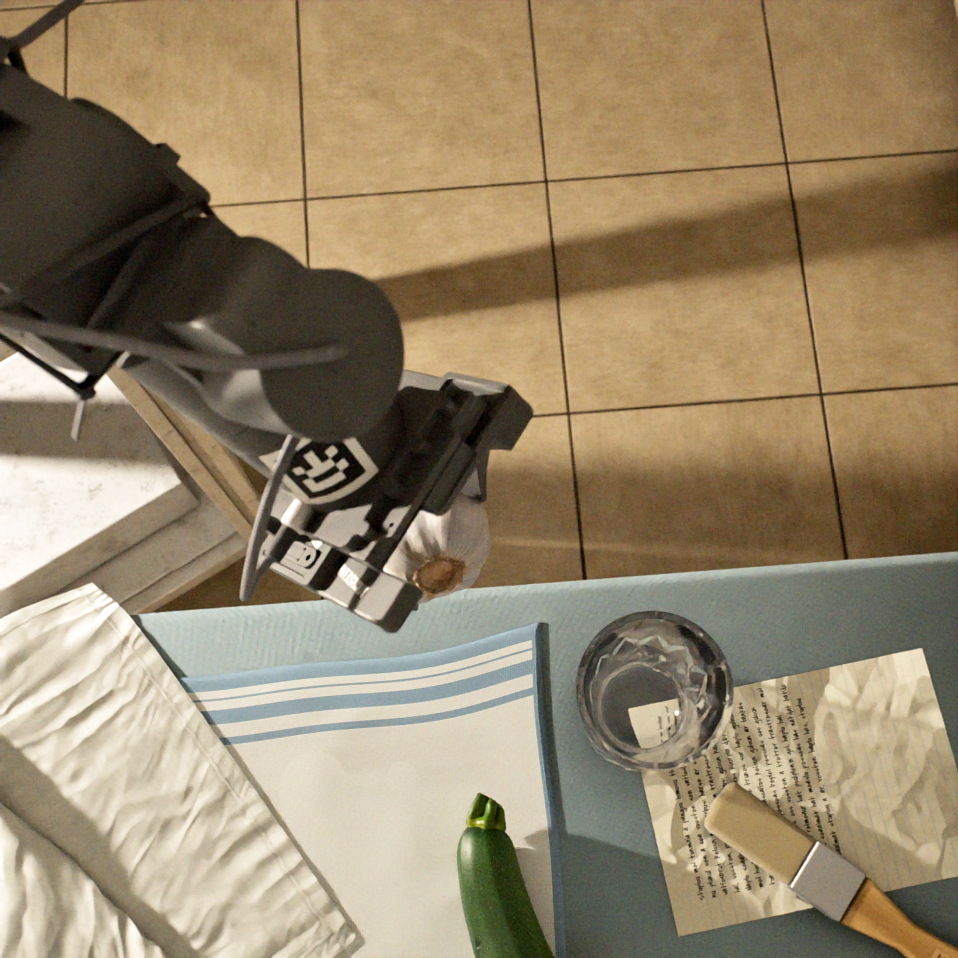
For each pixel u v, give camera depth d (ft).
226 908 2.441
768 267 5.870
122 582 5.038
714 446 5.655
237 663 2.566
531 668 2.551
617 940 2.420
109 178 1.471
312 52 6.194
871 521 5.557
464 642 2.569
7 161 1.445
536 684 2.543
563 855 2.461
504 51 6.179
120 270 1.549
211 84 6.158
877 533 5.543
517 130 6.069
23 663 2.566
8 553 4.736
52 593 5.013
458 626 2.578
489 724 2.525
